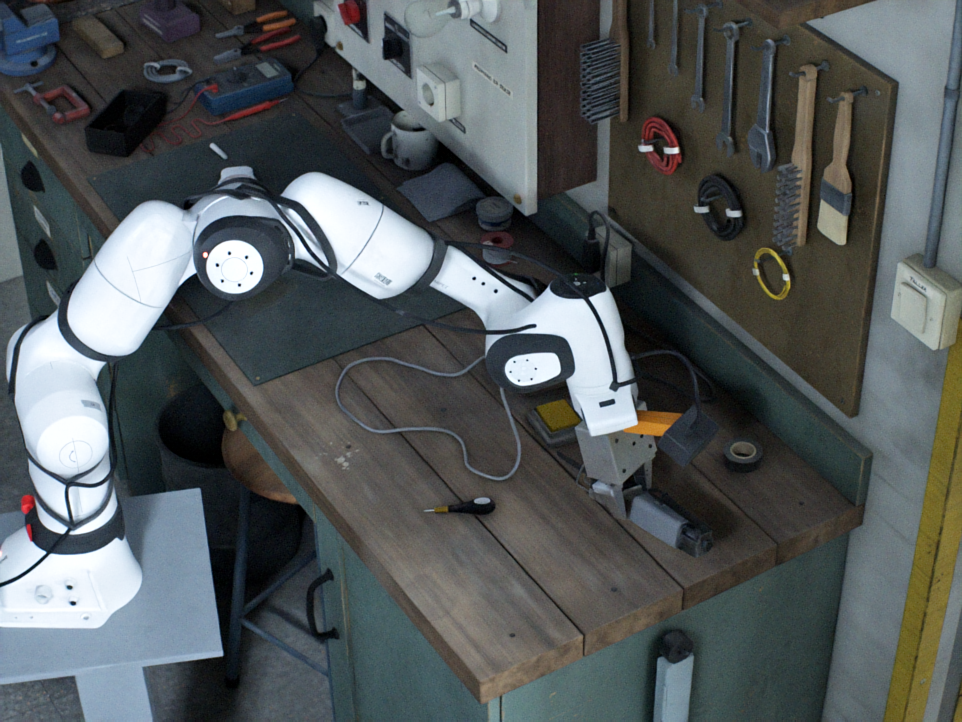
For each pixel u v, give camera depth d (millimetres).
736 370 2879
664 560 2632
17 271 4731
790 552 2682
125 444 3915
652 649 2658
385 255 2389
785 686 2905
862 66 2387
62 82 3703
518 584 2597
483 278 2544
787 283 2637
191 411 3893
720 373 2922
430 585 2595
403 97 3286
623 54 2806
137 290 2374
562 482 2763
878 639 2809
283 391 2931
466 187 3339
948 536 2598
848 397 2652
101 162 3462
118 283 2371
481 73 3007
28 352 2461
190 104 3626
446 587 2592
